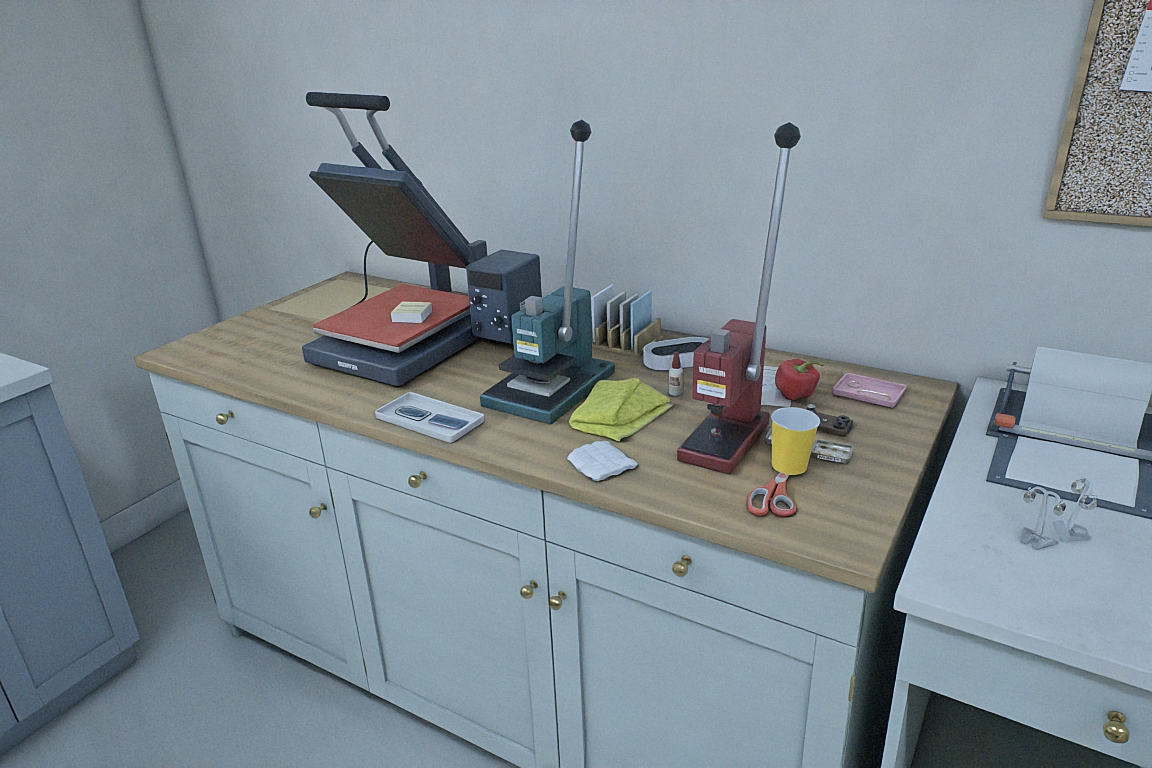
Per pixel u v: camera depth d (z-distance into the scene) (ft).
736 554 4.263
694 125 5.777
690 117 5.768
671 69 5.702
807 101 5.334
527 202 6.754
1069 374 4.758
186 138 8.611
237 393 5.931
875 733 5.959
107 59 8.008
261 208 8.459
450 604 5.773
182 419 6.562
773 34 5.279
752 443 4.899
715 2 5.381
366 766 6.477
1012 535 3.979
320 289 7.703
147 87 8.380
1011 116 4.808
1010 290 5.176
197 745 6.732
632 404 5.299
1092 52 4.469
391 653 6.429
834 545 4.059
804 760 4.602
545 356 5.324
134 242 8.573
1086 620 3.469
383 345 5.792
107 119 8.111
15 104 7.428
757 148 5.617
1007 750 6.031
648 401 5.359
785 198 5.655
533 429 5.196
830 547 4.046
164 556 8.951
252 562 6.973
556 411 5.256
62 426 6.391
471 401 5.570
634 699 5.174
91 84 7.928
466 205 7.090
